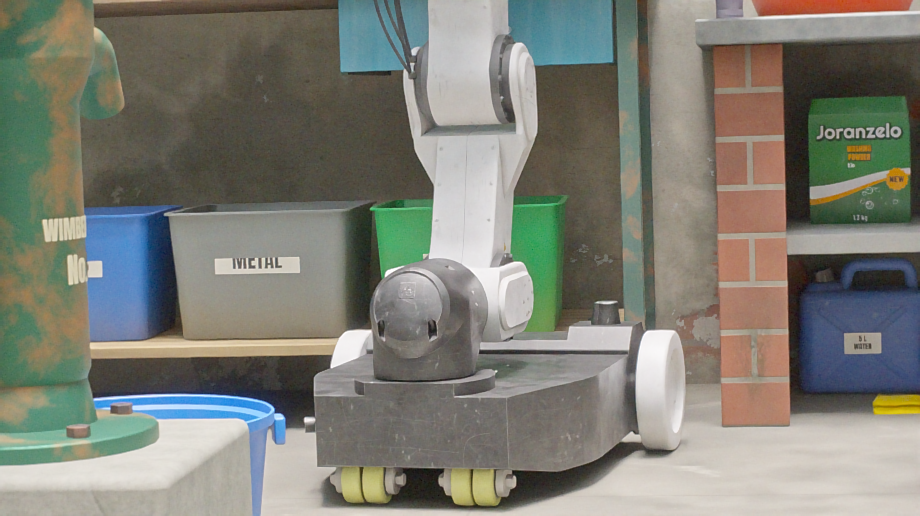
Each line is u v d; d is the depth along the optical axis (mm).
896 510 3002
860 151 4007
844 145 4013
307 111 4387
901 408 3888
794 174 4272
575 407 3200
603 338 3517
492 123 3406
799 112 4261
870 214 4014
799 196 4275
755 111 3718
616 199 4321
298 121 4391
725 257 3746
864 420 3800
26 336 1885
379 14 3293
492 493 3092
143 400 2425
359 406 3116
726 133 3728
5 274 1879
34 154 1876
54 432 1887
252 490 2244
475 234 3360
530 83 3400
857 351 4103
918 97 4229
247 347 3878
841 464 3374
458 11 3363
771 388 3754
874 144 4001
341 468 3168
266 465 3536
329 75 4375
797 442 3592
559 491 3225
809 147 4028
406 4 3795
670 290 4323
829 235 3780
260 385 4447
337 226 3912
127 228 3967
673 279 4320
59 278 1895
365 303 4146
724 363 3761
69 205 1903
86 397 1931
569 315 4210
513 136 3386
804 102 4258
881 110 3995
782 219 3728
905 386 4099
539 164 4335
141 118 4432
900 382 4099
